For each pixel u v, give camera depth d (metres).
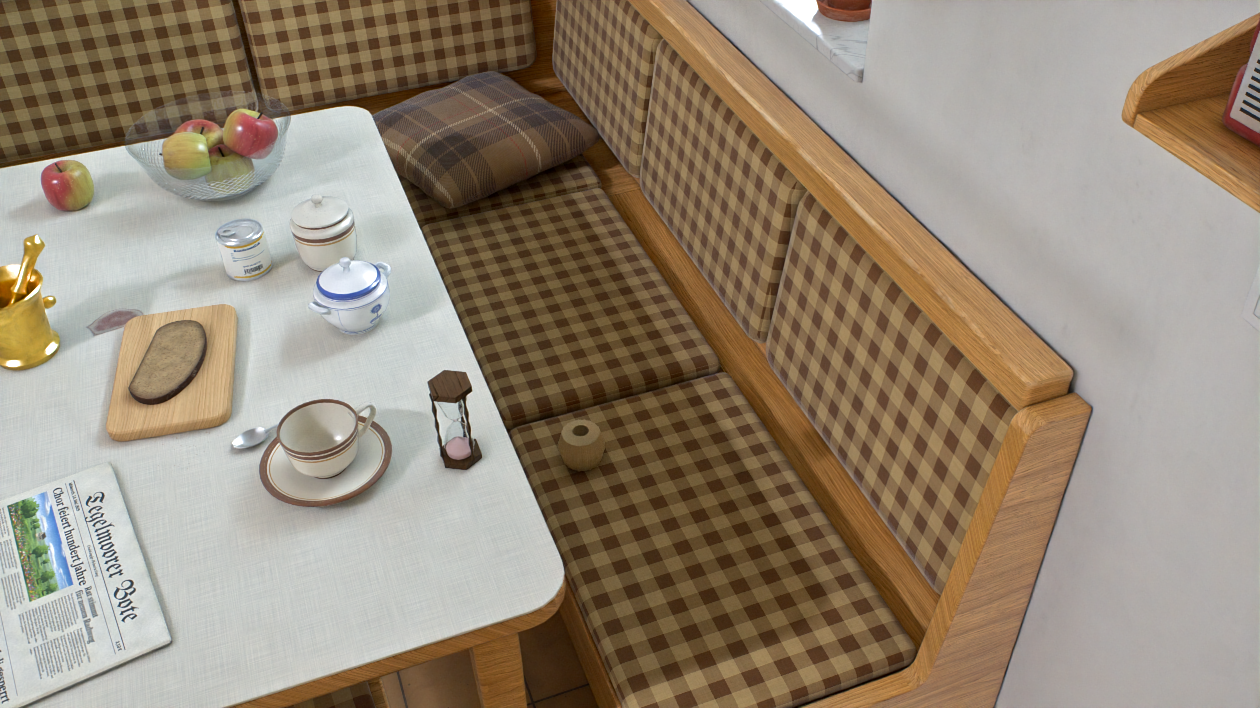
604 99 2.252
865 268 1.462
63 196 1.688
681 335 1.928
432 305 1.524
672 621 1.476
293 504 1.226
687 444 1.726
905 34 1.335
